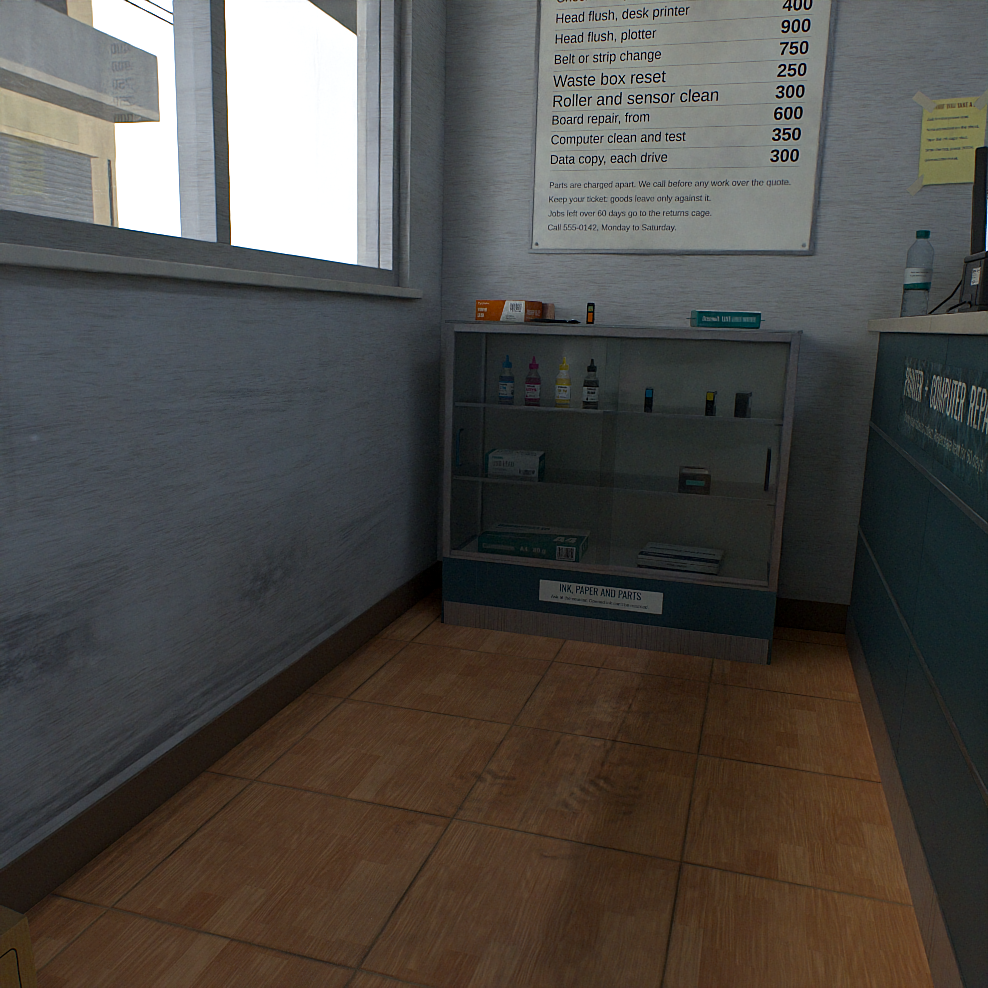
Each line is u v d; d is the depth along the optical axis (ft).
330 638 7.304
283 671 6.591
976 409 4.166
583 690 7.132
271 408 6.175
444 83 8.809
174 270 4.865
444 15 8.662
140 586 4.987
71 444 4.395
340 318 7.067
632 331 7.616
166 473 5.126
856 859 4.958
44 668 4.344
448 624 8.583
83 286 4.386
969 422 4.281
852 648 7.840
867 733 6.515
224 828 5.082
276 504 6.347
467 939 4.229
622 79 8.321
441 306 9.224
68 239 4.399
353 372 7.372
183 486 5.290
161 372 5.010
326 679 7.203
